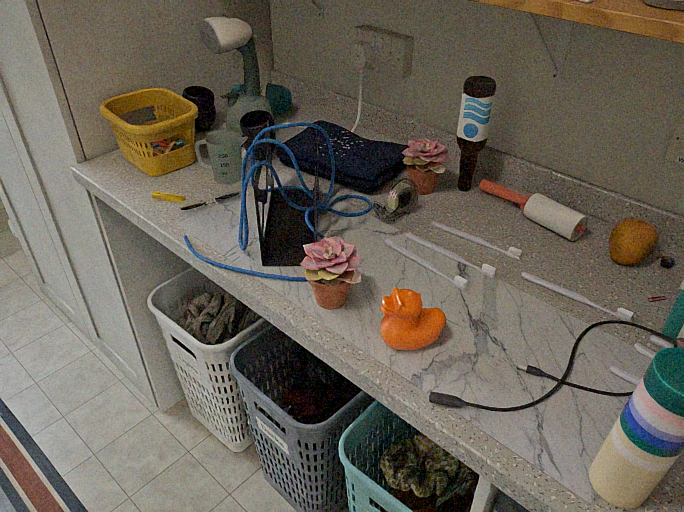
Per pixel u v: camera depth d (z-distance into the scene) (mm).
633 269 970
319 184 1197
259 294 920
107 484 1621
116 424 1781
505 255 1001
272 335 1437
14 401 1852
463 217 1097
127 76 1273
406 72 1250
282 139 1365
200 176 1224
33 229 1911
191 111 1192
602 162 1055
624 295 917
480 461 690
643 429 559
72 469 1658
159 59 1313
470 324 862
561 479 660
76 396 1868
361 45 1248
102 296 1685
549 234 1052
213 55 1416
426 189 1151
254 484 1620
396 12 1219
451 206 1128
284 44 1509
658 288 931
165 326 1496
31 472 1646
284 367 1528
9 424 1777
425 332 802
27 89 1305
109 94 1260
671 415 529
